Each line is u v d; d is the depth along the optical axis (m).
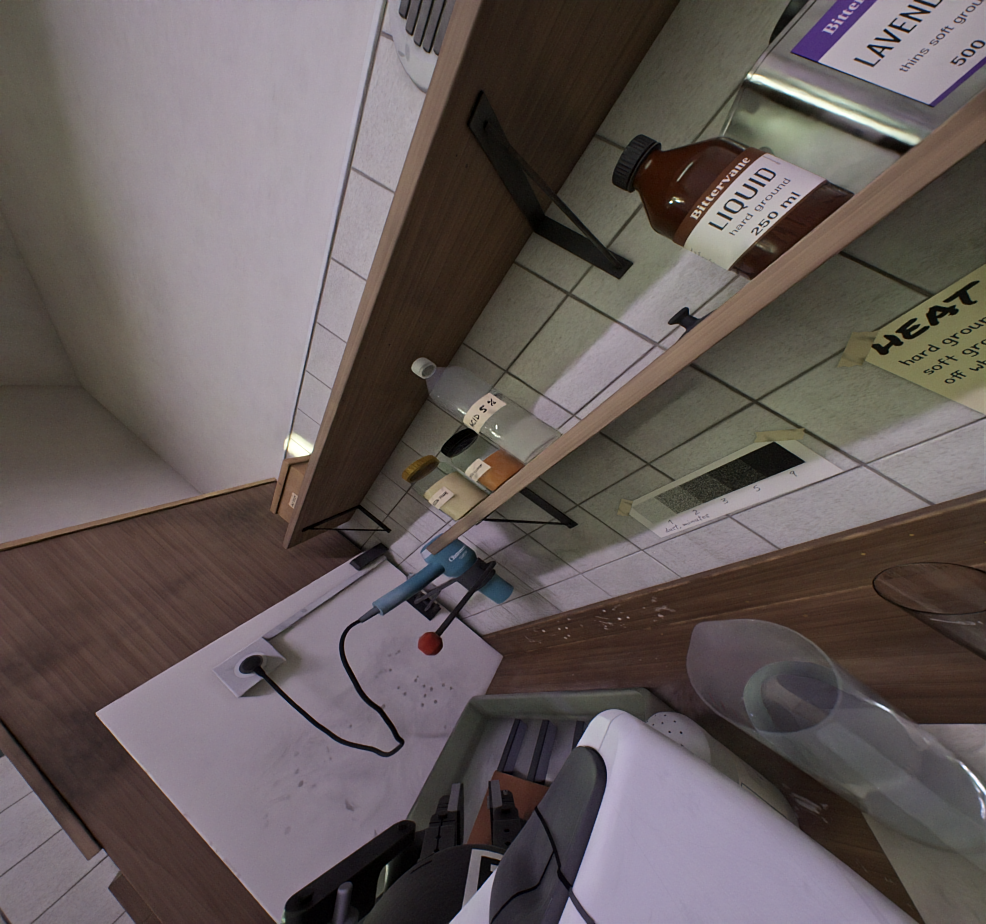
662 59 0.259
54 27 0.577
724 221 0.201
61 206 0.880
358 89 0.376
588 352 0.390
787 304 0.289
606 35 0.226
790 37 0.170
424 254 0.282
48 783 0.398
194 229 0.652
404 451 0.648
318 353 0.635
